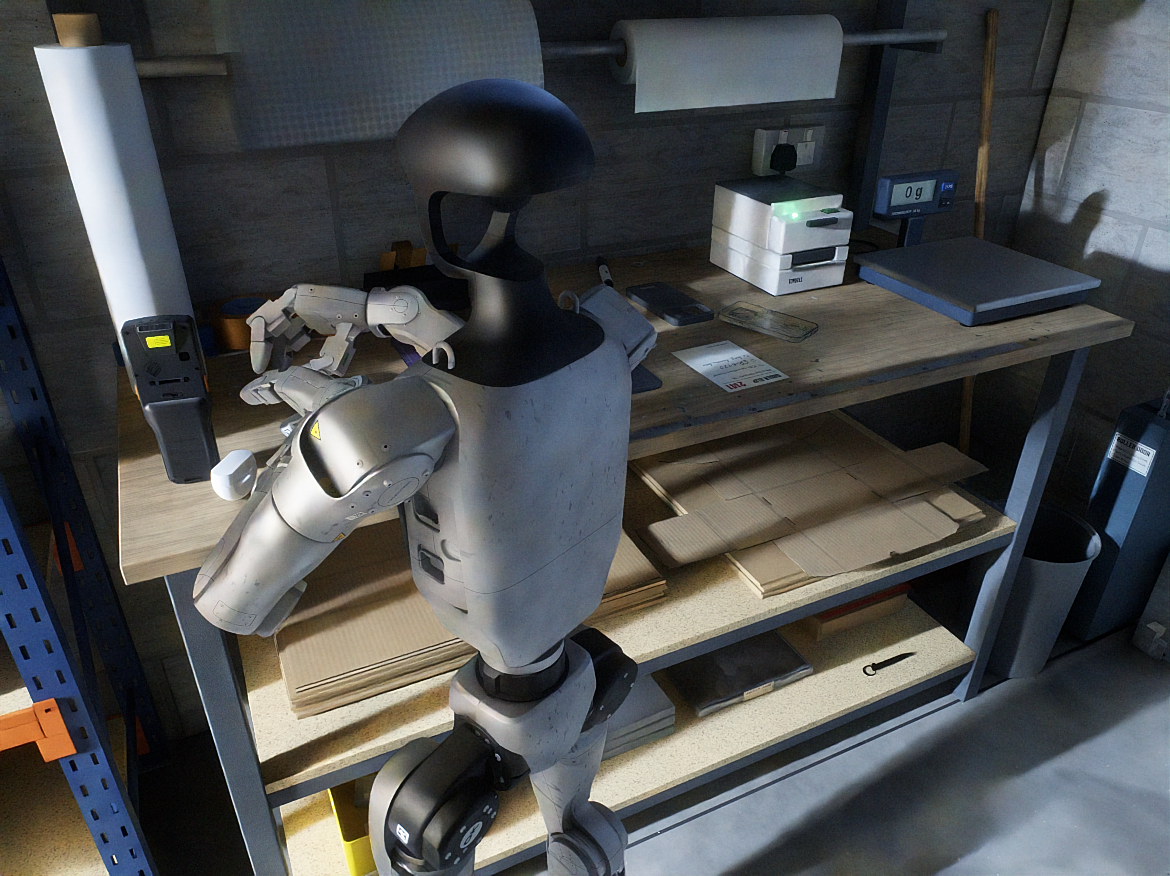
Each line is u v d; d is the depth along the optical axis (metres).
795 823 1.584
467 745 0.842
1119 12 1.798
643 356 0.810
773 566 1.437
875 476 1.679
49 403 1.321
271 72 1.049
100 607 1.489
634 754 1.546
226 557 0.674
